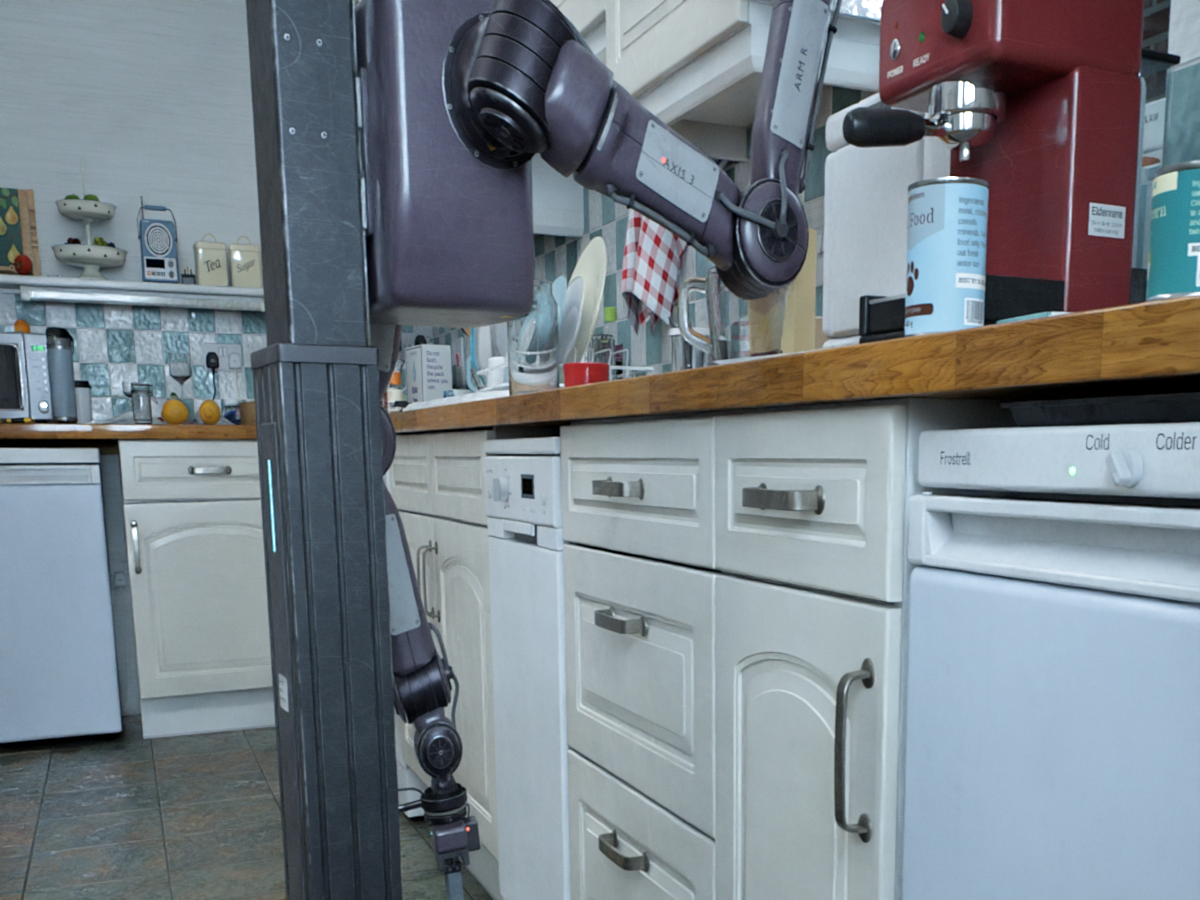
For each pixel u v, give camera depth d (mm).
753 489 1368
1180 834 890
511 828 2483
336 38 1328
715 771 1597
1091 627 956
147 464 4415
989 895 1098
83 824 3548
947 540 1148
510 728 2434
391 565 1722
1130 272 1269
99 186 4727
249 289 4834
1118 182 1242
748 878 1532
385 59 1301
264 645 4687
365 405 1392
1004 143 1291
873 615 1231
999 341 996
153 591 4491
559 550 2095
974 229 1103
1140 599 915
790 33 1375
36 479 4282
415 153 1313
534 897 2371
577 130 1264
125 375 4858
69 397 4288
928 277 1112
